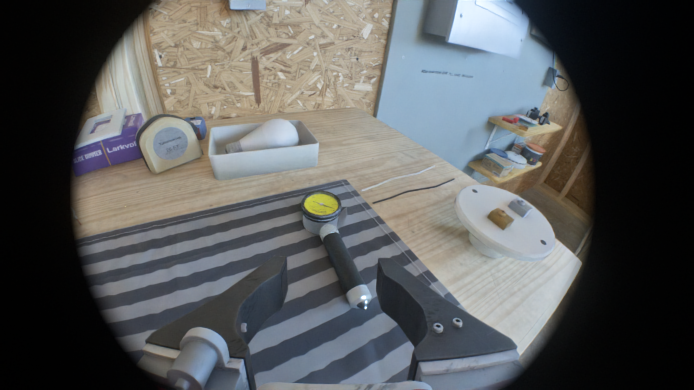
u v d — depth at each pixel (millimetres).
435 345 79
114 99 363
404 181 340
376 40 529
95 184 272
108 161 303
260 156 302
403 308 118
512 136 1140
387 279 128
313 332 164
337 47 499
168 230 227
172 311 162
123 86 360
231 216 252
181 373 56
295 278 199
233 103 470
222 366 70
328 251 210
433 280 208
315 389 53
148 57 416
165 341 76
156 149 284
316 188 307
